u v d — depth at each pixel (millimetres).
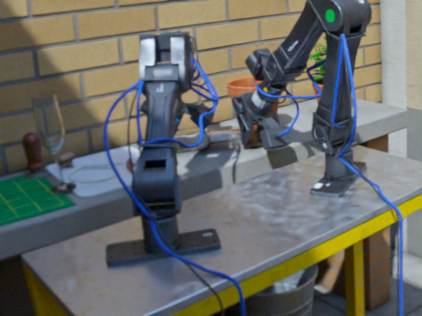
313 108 1918
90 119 1499
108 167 1381
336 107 1270
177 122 1445
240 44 1812
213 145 1565
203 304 894
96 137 1516
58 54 1417
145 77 1153
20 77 1356
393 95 2255
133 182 989
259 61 1448
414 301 1996
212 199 1238
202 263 971
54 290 871
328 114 1275
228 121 1791
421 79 2145
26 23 1351
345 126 1311
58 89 1428
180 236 1047
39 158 1329
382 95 2296
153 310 830
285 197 1244
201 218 1146
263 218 1144
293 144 1561
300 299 1663
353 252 1604
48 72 1404
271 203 1214
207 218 1146
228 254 1002
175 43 1193
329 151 1279
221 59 1767
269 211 1175
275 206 1199
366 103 1962
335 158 1292
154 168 1010
